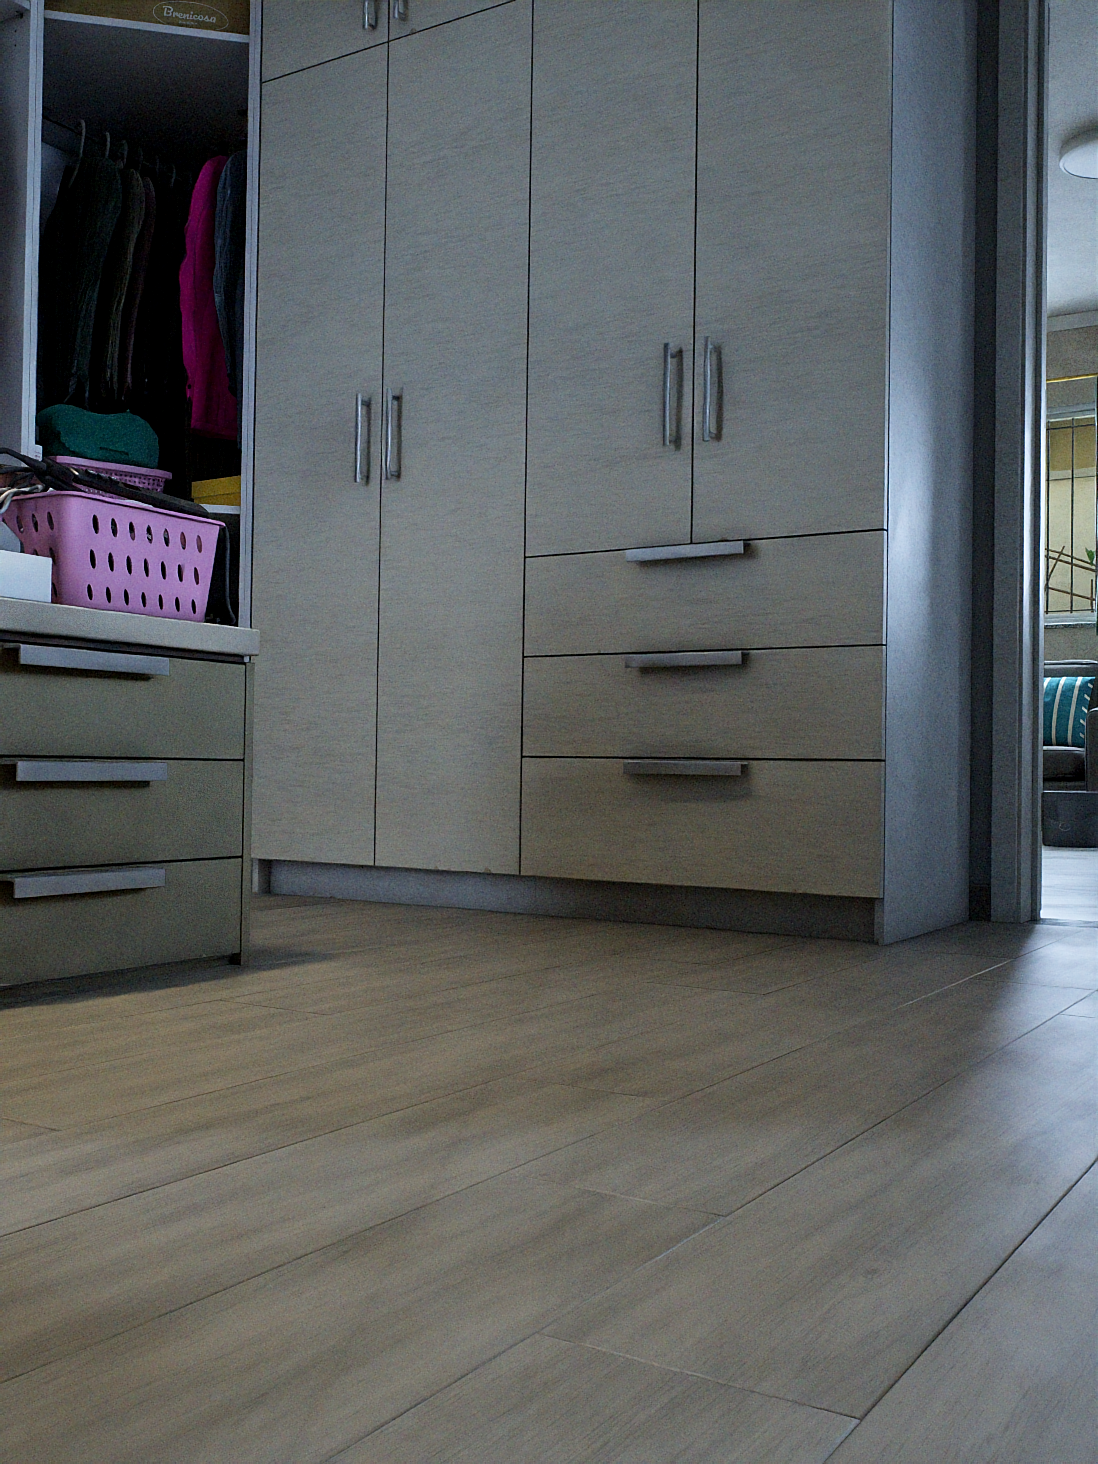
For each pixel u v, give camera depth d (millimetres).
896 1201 1001
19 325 3166
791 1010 1790
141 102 3610
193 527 2037
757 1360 729
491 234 2922
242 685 2108
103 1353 726
